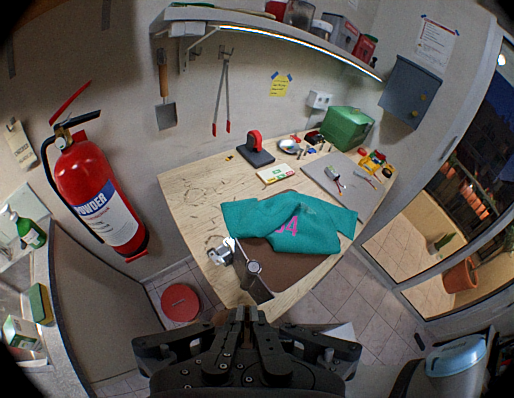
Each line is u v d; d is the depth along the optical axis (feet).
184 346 0.214
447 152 1.841
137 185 1.566
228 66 1.223
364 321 3.118
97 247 1.544
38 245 0.538
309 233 1.344
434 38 1.040
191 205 1.452
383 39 1.802
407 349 2.327
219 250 1.100
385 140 2.802
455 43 0.766
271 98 1.987
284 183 1.855
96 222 0.893
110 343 0.758
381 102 2.158
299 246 1.266
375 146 3.031
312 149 2.400
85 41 0.385
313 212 1.500
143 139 1.308
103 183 0.858
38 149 0.507
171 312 2.238
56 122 0.566
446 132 1.721
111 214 0.990
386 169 2.485
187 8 0.385
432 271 2.538
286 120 2.483
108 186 0.916
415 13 0.981
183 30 0.469
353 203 1.785
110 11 0.349
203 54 1.112
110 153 1.132
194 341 2.428
